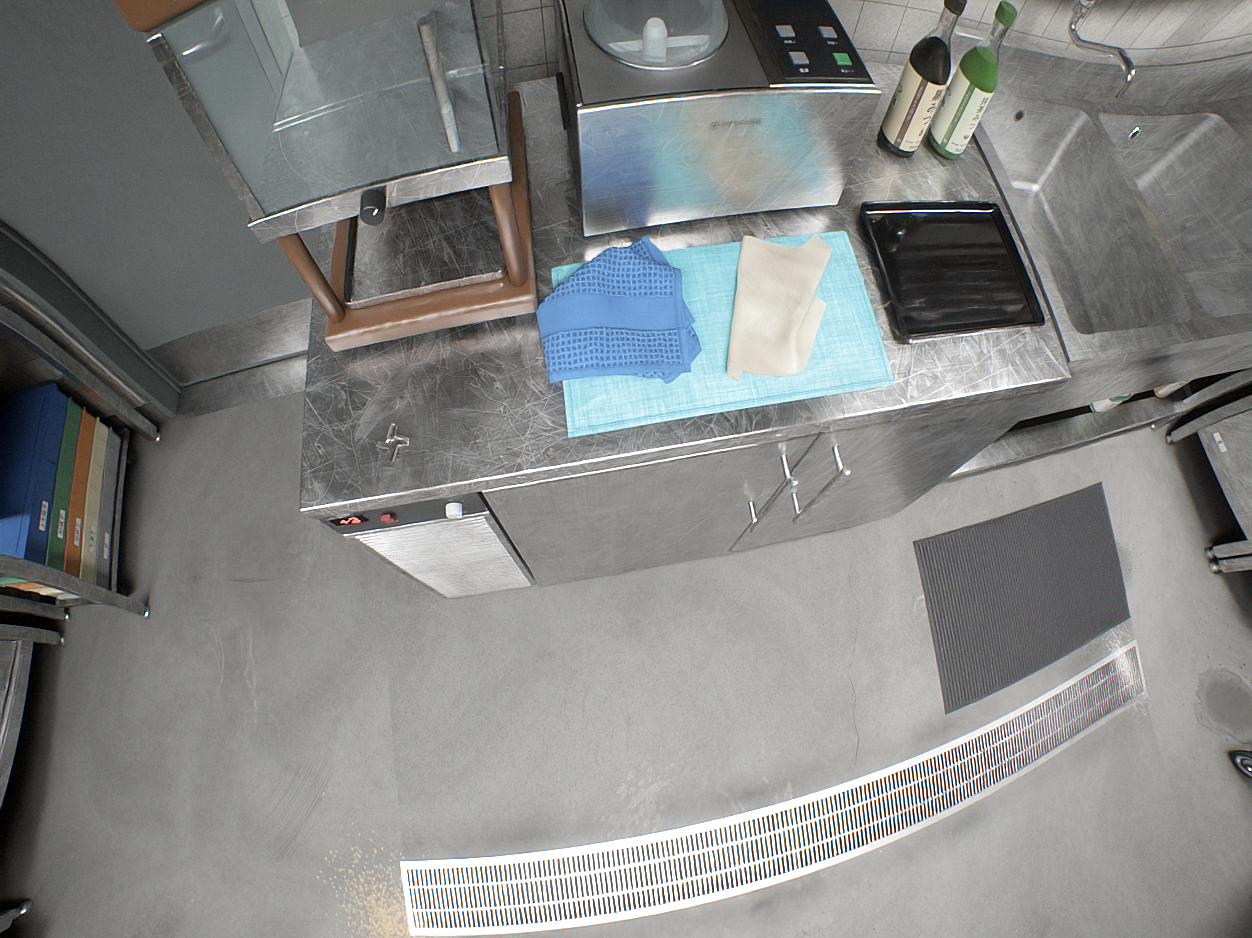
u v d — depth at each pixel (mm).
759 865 1234
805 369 719
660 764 1305
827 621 1396
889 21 866
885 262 765
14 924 1111
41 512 1051
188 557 1465
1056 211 1103
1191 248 1019
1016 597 1387
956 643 1358
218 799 1254
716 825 1256
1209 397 1287
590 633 1402
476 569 1110
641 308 729
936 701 1319
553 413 707
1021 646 1342
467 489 698
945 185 821
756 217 794
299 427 1583
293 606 1426
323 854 1228
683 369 710
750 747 1310
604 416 703
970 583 1407
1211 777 1173
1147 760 1198
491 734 1331
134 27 288
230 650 1385
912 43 906
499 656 1388
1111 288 959
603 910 1202
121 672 1348
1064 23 813
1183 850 1120
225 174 440
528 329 743
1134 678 1278
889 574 1427
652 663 1378
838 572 1433
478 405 712
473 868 1232
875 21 868
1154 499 1453
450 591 1262
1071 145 994
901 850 1207
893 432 781
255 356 1595
